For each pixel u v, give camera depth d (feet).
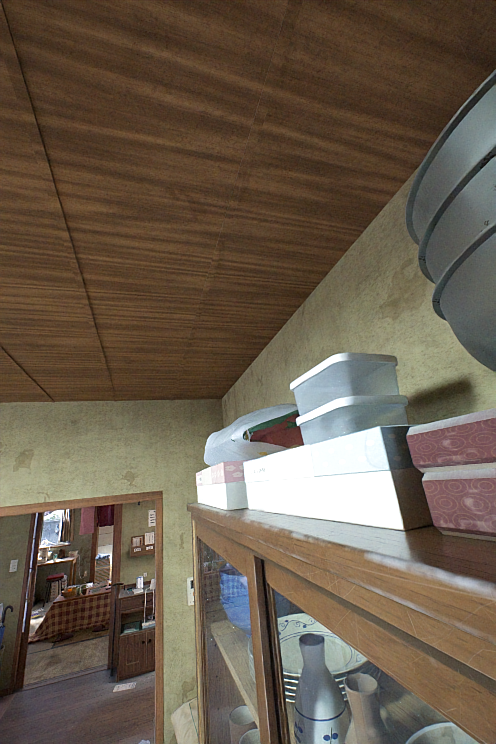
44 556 21.098
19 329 3.365
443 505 0.676
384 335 2.235
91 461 5.780
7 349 3.771
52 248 2.330
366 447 0.888
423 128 1.756
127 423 6.183
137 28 1.274
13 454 5.474
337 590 0.765
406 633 0.574
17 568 12.227
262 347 4.429
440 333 1.814
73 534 22.874
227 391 6.384
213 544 2.189
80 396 5.781
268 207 2.159
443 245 0.765
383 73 1.495
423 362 1.921
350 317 2.607
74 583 21.856
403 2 1.277
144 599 12.067
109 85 1.440
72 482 5.584
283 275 2.899
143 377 5.135
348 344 2.628
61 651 13.746
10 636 11.542
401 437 0.856
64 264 2.499
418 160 1.936
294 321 3.582
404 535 0.721
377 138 1.783
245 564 1.507
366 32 1.351
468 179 0.656
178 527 5.824
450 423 0.666
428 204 0.810
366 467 0.886
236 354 4.582
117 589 12.862
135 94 1.480
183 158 1.785
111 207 2.044
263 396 4.486
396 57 1.443
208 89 1.488
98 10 1.218
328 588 0.802
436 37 1.391
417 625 0.544
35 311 3.076
